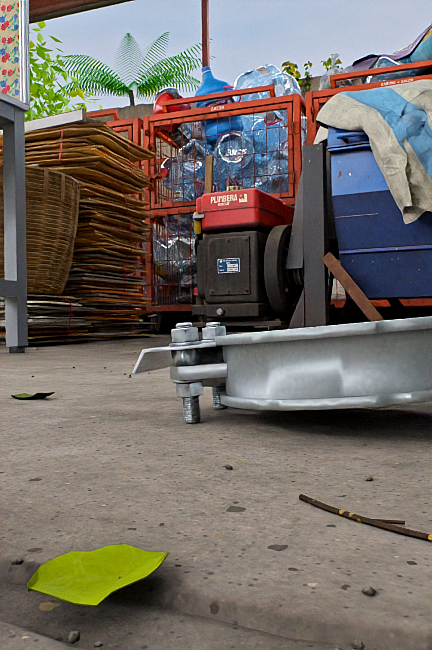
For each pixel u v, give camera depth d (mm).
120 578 226
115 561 233
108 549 238
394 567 235
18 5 2006
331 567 236
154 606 221
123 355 1724
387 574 229
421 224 2093
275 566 238
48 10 5977
